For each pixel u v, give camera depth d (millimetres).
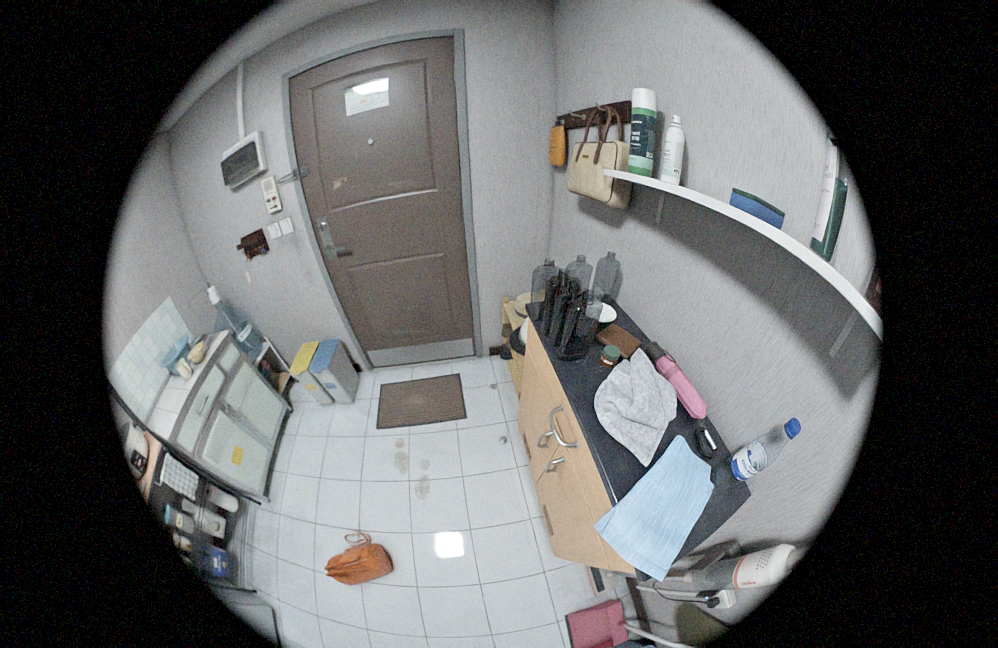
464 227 1206
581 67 530
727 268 335
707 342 416
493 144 929
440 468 1134
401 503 958
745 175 221
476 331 1628
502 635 405
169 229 447
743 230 272
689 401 400
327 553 645
